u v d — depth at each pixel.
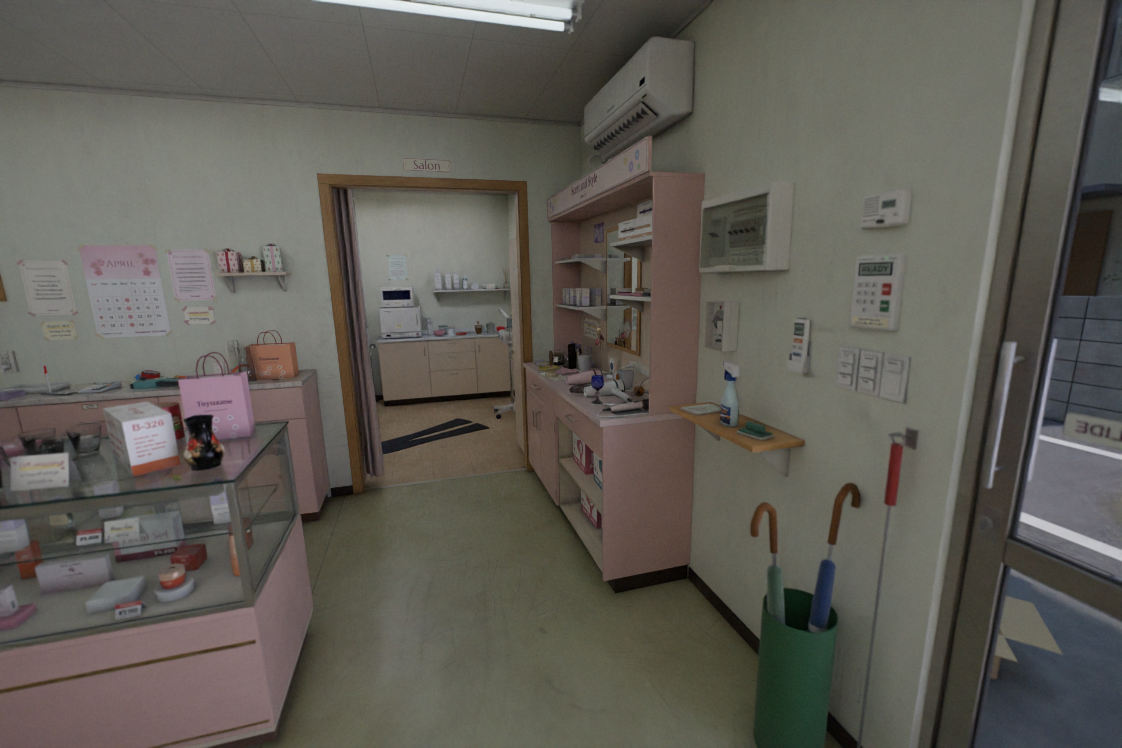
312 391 3.066
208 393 1.663
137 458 1.383
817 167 1.452
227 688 1.458
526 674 1.825
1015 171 1.004
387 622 2.119
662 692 1.735
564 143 3.367
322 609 2.211
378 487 3.510
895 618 1.315
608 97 2.354
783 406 1.667
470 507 3.179
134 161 2.729
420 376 5.797
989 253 1.045
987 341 1.078
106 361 2.869
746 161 1.753
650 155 1.924
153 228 2.811
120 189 2.735
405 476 3.706
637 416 2.136
